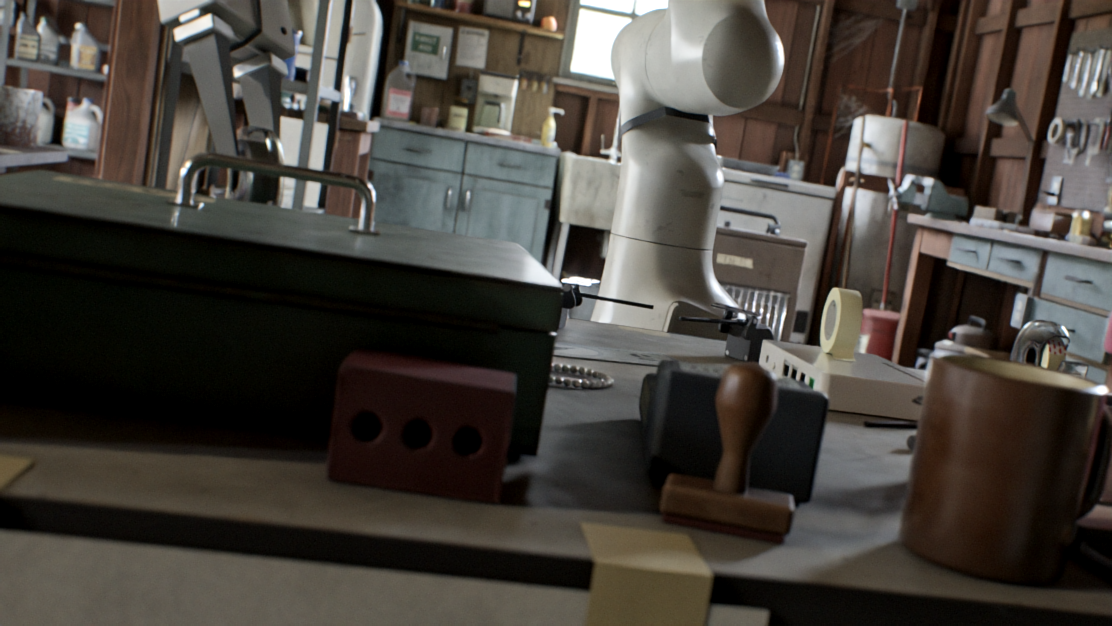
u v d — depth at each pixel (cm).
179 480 53.7
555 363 99.3
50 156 235.8
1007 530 58.8
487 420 57.4
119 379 62.1
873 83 757.8
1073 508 60.1
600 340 116.0
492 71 708.2
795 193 682.7
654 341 121.5
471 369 61.3
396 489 57.4
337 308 63.3
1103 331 435.0
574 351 106.0
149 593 49.3
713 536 59.2
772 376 59.5
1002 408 58.2
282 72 102.8
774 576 54.7
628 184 137.3
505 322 65.6
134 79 348.6
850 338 108.5
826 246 763.1
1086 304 453.6
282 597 50.2
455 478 57.6
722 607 53.5
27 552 48.3
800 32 745.6
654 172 135.4
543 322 66.0
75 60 639.8
